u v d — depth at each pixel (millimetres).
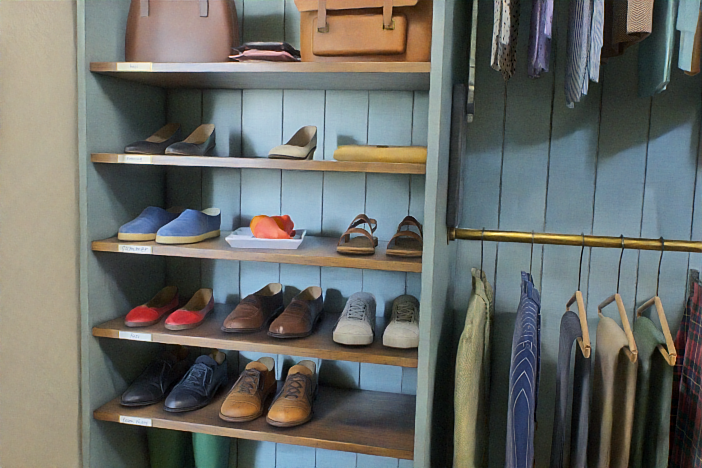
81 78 1614
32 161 1510
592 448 1558
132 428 1908
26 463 1546
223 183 1976
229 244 1695
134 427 1918
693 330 1543
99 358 1732
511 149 1784
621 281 1756
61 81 1590
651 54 1394
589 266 1772
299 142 1767
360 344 1575
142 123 1869
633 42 1356
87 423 1707
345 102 1871
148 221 1732
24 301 1510
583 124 1738
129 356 1871
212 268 2011
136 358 1908
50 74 1552
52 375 1619
